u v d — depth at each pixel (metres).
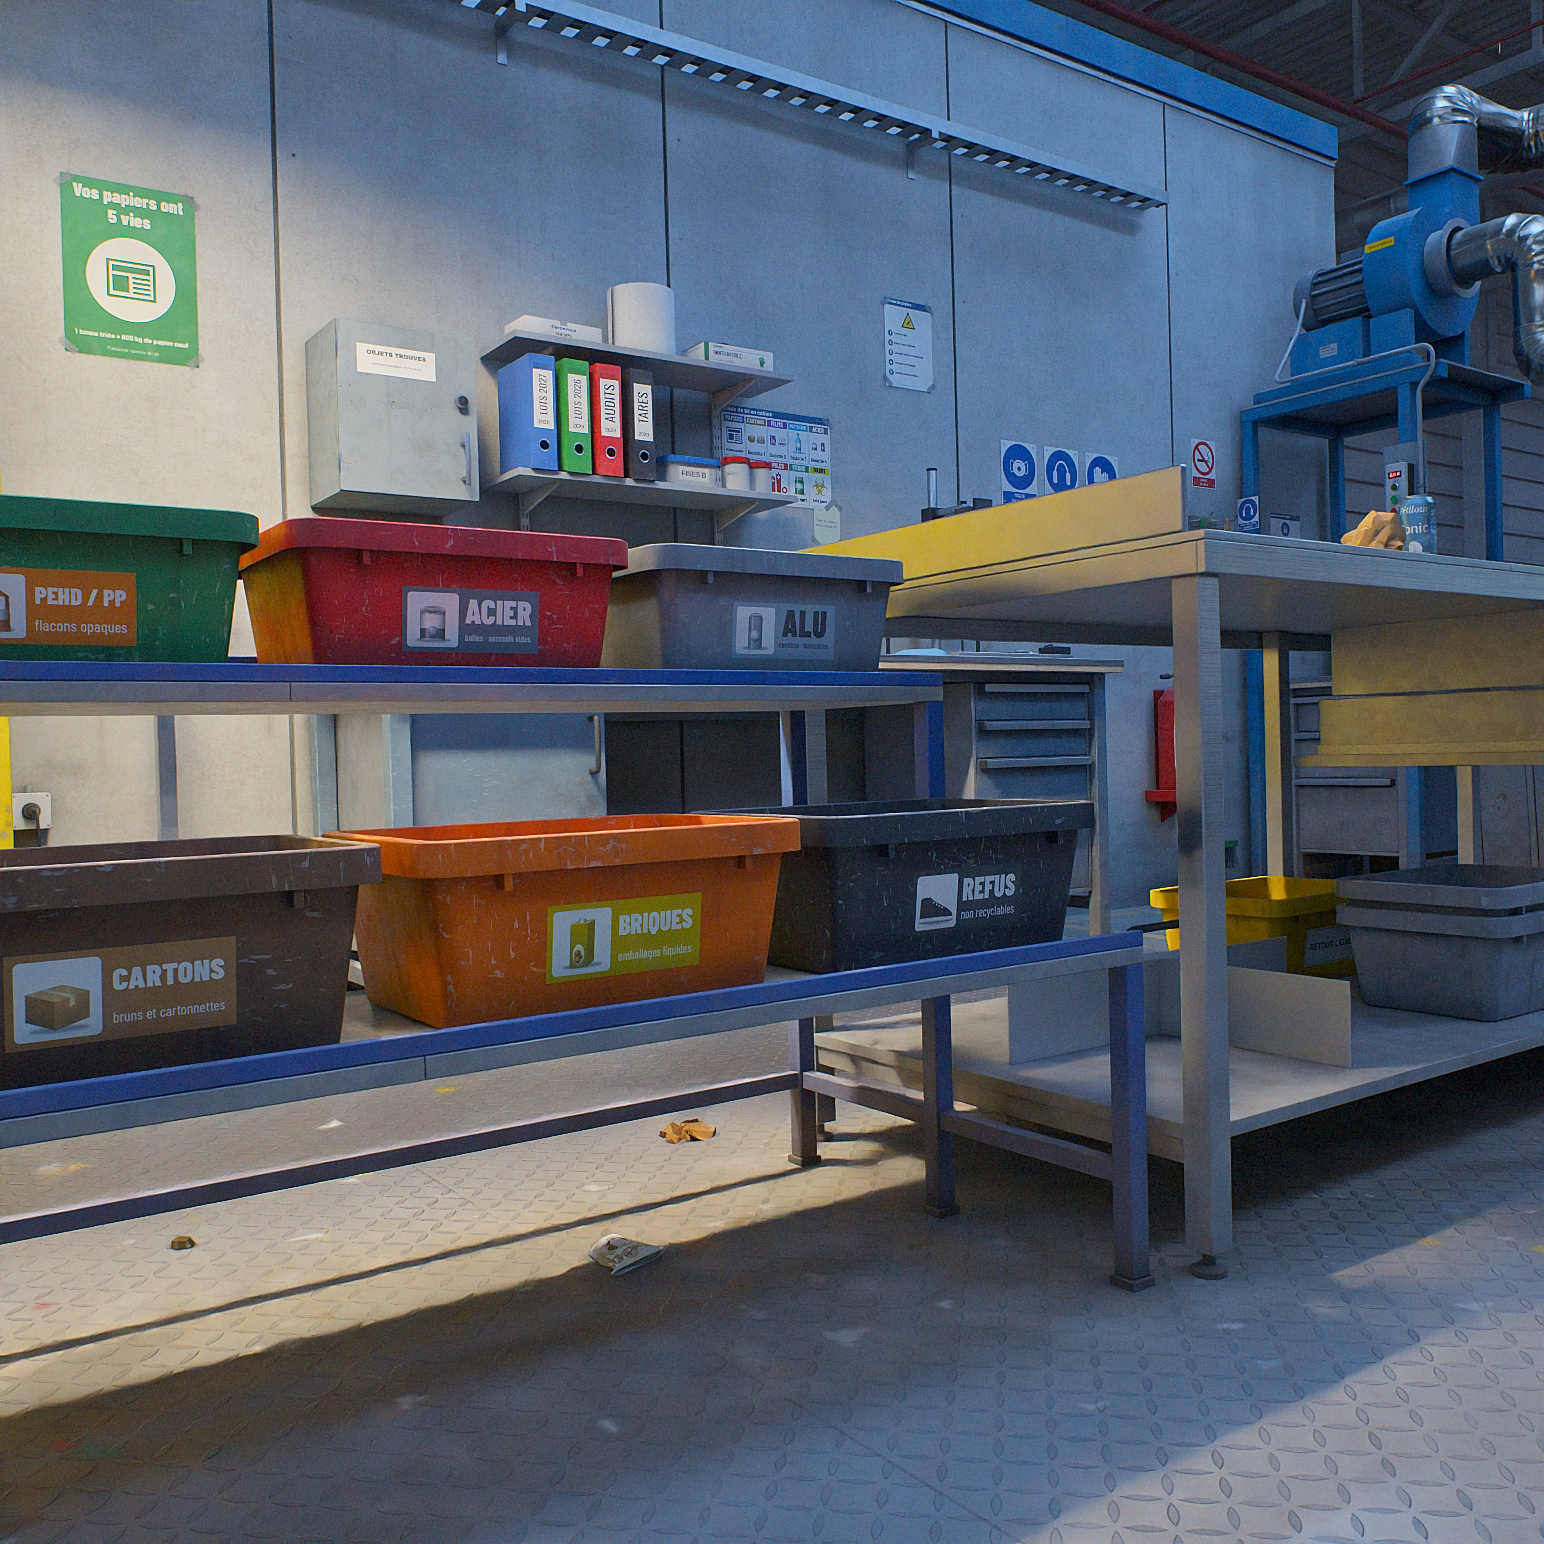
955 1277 1.678
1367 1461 1.221
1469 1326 1.494
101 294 3.298
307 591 1.454
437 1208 1.990
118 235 3.319
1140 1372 1.409
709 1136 2.322
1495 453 5.510
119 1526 1.169
